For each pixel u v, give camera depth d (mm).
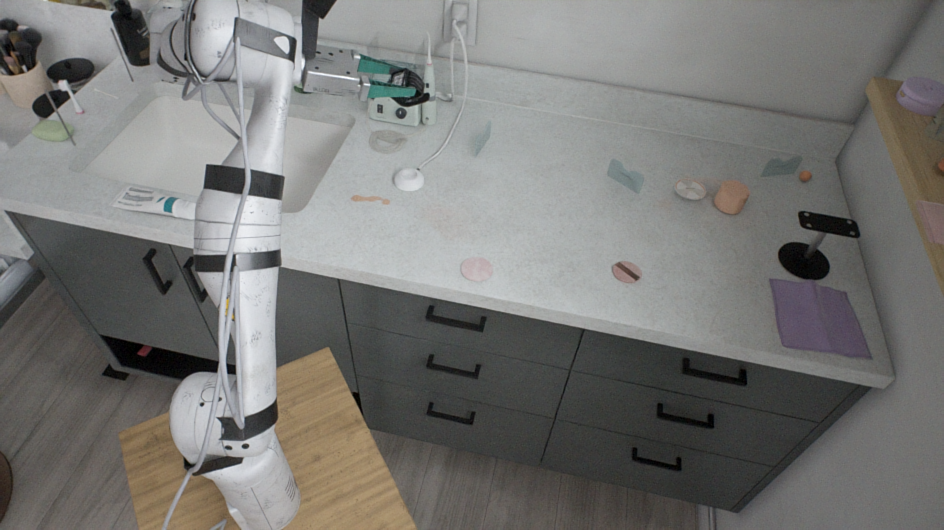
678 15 1192
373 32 1362
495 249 1111
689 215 1194
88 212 1126
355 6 1326
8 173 1185
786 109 1284
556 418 1331
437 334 1192
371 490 947
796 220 1199
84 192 1160
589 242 1134
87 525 1629
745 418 1175
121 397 1879
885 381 978
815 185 1273
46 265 1326
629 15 1212
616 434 1326
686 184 1221
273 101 661
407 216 1157
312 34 942
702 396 1152
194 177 1459
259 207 657
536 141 1326
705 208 1210
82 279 1337
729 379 1051
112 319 1444
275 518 869
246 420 666
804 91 1247
